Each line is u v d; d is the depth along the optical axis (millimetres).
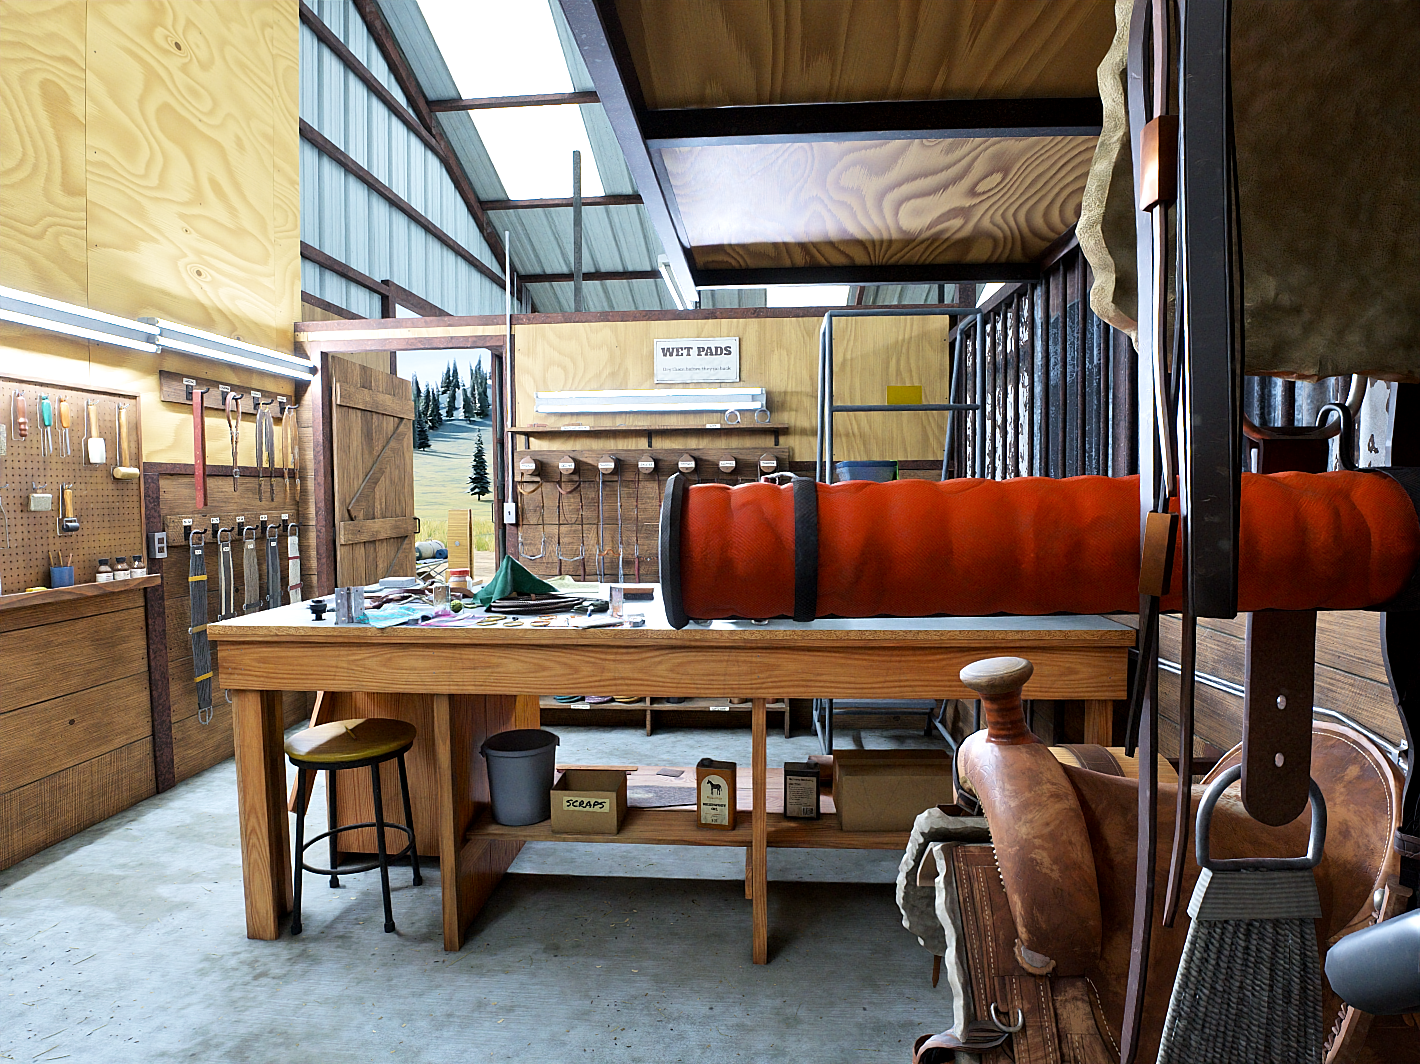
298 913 2245
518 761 2285
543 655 2077
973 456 3701
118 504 3071
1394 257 430
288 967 2077
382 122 5444
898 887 1201
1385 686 1166
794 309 4114
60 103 2796
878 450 4125
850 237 2430
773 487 439
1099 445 2415
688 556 418
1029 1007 808
